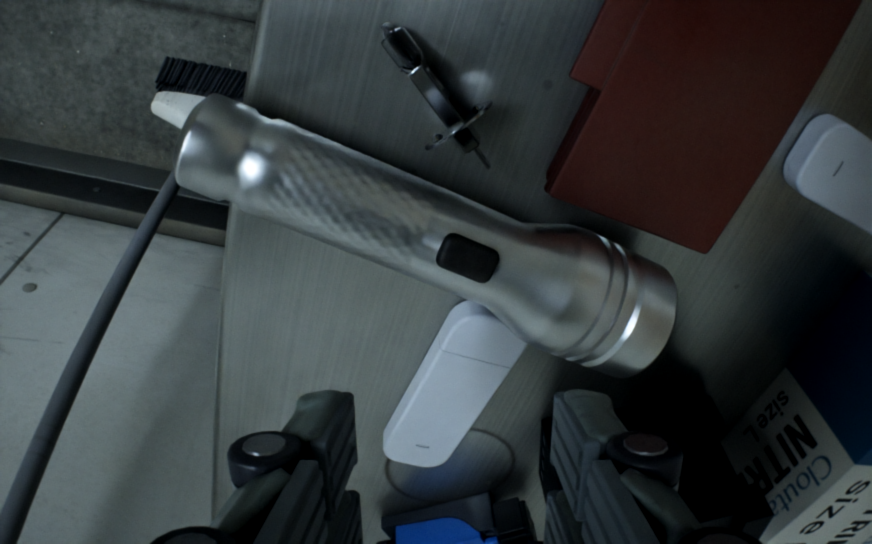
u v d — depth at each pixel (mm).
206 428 640
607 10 143
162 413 635
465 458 270
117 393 635
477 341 210
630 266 174
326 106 168
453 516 282
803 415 233
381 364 230
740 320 232
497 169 184
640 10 144
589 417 114
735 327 234
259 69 160
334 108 169
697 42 149
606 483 89
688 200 179
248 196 151
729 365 248
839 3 141
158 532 510
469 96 170
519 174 186
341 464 116
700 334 234
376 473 272
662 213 181
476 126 175
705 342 237
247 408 241
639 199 177
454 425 237
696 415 245
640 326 170
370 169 159
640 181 174
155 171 1092
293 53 158
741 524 199
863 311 215
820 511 219
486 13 156
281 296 207
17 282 723
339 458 115
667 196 177
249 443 102
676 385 252
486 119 174
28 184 865
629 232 201
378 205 156
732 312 228
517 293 168
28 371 610
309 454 107
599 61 152
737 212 199
